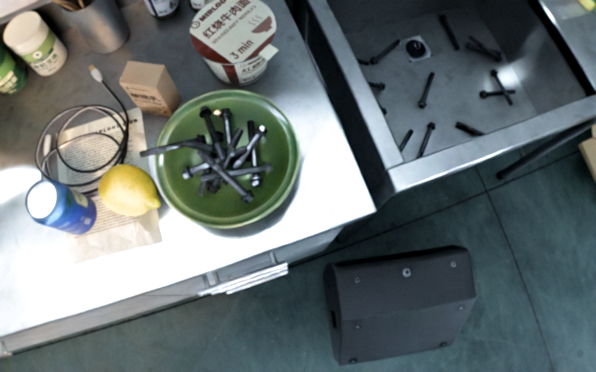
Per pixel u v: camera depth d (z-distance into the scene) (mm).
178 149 597
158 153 572
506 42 875
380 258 1088
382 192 723
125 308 950
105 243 585
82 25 586
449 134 844
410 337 1102
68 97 654
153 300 980
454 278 1016
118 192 534
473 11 937
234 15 575
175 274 574
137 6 704
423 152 823
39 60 620
